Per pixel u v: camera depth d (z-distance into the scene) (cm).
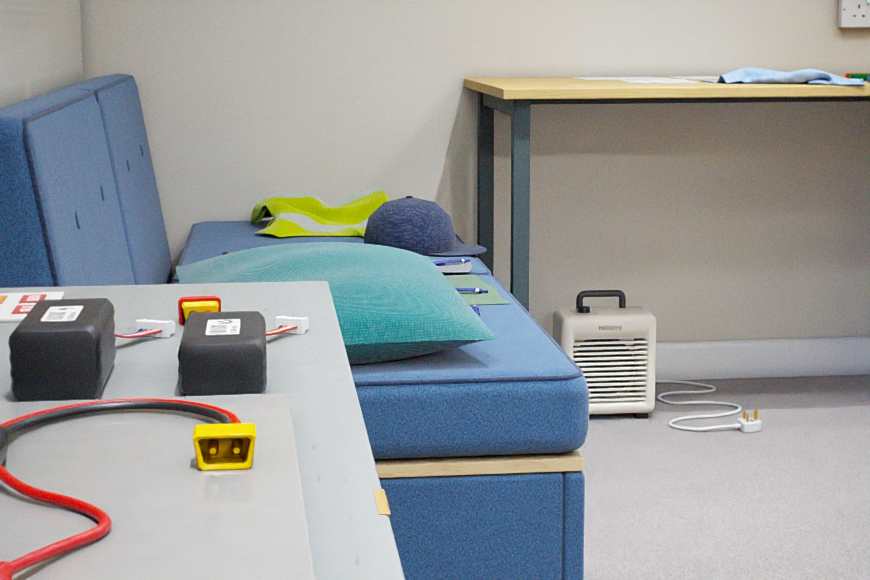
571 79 355.6
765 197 380.8
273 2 359.2
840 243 385.1
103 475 45.6
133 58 357.8
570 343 341.6
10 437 49.9
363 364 209.2
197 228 350.5
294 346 68.0
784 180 380.6
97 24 355.5
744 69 328.4
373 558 41.1
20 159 191.3
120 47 357.0
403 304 208.2
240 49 360.2
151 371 63.2
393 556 41.2
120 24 356.1
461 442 203.8
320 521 44.1
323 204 350.6
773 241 383.0
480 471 205.0
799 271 385.1
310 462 50.1
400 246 305.3
